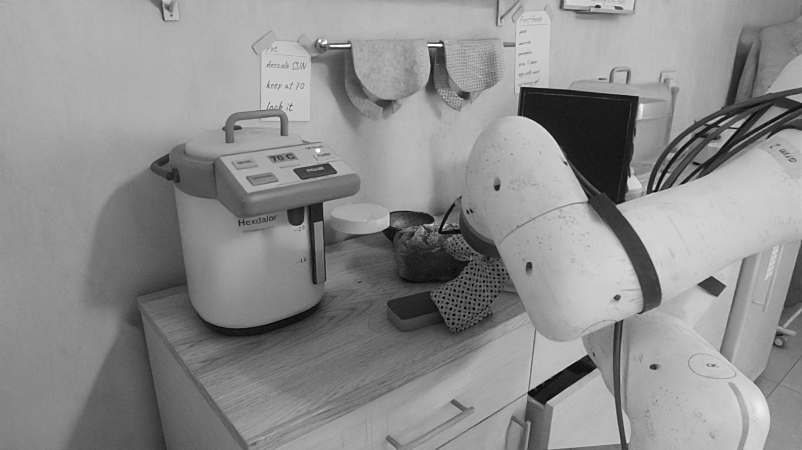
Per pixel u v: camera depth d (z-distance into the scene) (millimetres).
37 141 799
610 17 1662
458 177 1413
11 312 836
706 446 547
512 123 545
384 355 784
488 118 1426
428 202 1367
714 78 2277
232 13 934
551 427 975
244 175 684
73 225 862
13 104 767
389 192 1276
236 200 668
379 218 1038
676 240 480
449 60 1199
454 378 836
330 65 1086
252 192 660
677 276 484
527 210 514
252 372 741
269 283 805
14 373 861
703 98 2256
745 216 482
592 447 818
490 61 1266
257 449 620
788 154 487
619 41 1729
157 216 946
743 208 483
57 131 813
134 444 1030
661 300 497
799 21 2128
